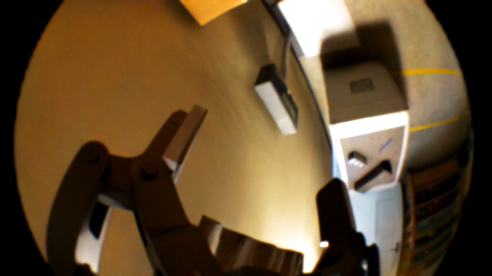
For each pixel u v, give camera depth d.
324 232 0.089
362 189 0.985
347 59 1.029
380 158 0.825
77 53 0.131
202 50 0.363
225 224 0.346
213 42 0.399
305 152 0.874
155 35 0.258
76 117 0.144
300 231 0.701
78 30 0.118
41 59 0.058
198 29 0.357
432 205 1.024
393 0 0.445
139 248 0.190
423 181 1.333
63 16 0.063
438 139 1.052
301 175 0.776
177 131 0.064
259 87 0.477
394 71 0.906
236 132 0.425
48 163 0.098
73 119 0.140
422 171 1.412
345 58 1.030
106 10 0.155
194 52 0.341
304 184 0.799
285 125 0.561
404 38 0.643
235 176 0.398
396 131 0.650
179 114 0.076
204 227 0.180
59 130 0.119
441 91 0.677
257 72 0.569
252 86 0.524
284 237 0.563
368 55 0.929
